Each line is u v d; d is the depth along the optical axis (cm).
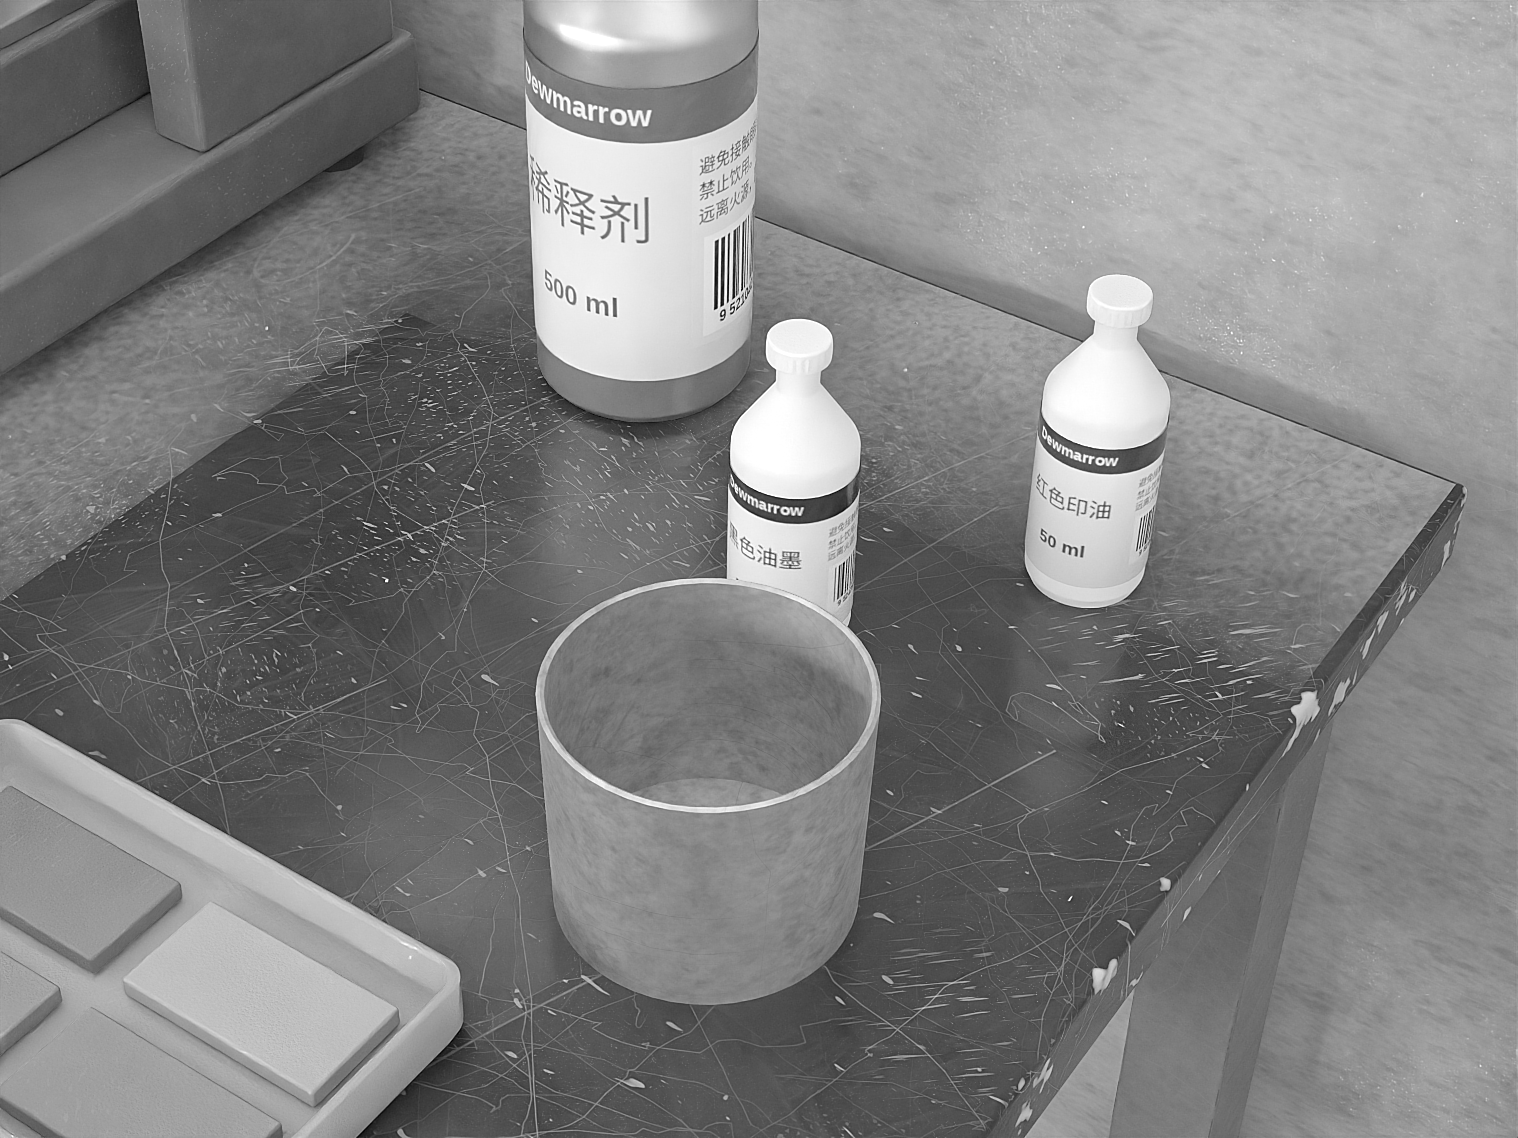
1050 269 88.3
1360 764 92.4
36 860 65.5
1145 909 66.6
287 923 64.9
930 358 85.3
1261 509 79.5
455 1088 61.5
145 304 86.6
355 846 67.6
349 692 72.1
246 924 64.1
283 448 80.7
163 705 71.5
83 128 86.3
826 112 90.2
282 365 84.1
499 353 84.9
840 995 64.0
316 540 77.2
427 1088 61.5
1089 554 74.1
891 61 87.4
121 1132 59.1
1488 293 79.0
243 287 87.5
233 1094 60.0
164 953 63.3
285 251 89.3
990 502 79.4
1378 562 77.6
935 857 67.8
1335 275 81.9
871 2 86.5
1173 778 70.3
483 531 77.7
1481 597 85.4
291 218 90.9
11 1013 61.7
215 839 65.0
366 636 73.9
